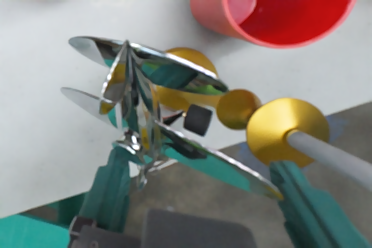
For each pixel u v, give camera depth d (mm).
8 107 343
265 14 273
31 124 342
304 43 208
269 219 1128
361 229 1091
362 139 1054
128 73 127
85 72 327
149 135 150
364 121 1047
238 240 71
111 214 128
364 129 1050
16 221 448
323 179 1087
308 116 154
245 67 306
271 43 214
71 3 320
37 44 330
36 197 352
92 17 319
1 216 360
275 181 139
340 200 1088
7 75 338
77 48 154
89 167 339
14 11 329
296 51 298
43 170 346
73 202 794
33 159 346
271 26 255
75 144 338
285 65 301
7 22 331
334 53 294
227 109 199
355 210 1085
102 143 334
